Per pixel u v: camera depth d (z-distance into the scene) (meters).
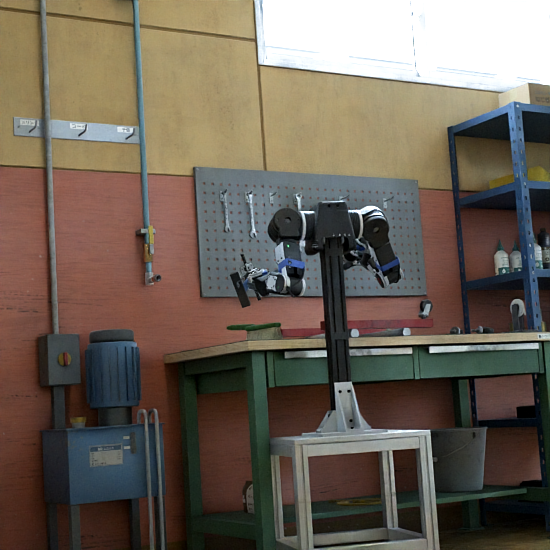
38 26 4.132
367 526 4.549
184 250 4.305
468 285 4.933
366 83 4.866
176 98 4.382
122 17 4.312
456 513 4.785
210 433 4.253
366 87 4.863
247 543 4.266
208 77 4.469
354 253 4.040
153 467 3.808
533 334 4.249
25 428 3.897
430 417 4.787
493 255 5.094
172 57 4.399
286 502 4.377
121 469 3.749
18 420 3.888
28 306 3.963
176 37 4.420
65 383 3.883
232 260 4.386
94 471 3.701
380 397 4.671
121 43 4.294
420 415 4.762
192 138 4.393
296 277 3.579
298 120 4.659
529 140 5.273
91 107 4.194
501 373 4.207
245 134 4.519
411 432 3.464
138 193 4.240
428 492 3.458
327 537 3.727
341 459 4.532
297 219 3.637
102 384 3.858
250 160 4.514
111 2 4.297
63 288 4.038
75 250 4.081
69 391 3.995
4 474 3.838
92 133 4.178
